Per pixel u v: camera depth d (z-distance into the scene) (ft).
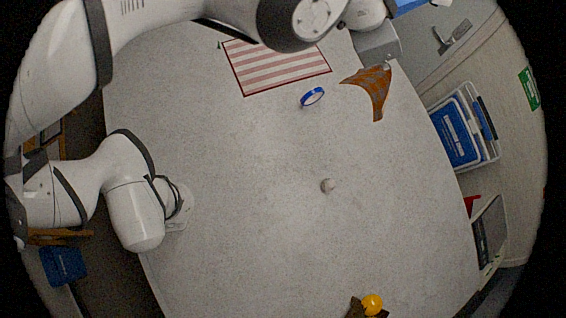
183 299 2.230
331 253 2.541
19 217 0.384
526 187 2.357
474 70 3.027
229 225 2.497
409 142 3.008
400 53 0.937
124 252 4.813
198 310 2.219
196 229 2.443
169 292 2.228
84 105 5.539
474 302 5.130
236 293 2.322
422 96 4.609
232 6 0.657
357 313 2.117
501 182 3.069
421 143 3.034
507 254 2.843
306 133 2.851
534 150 2.021
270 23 0.592
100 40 0.404
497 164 3.112
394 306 2.442
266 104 2.884
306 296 2.392
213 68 2.931
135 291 4.607
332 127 2.912
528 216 2.259
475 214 3.069
